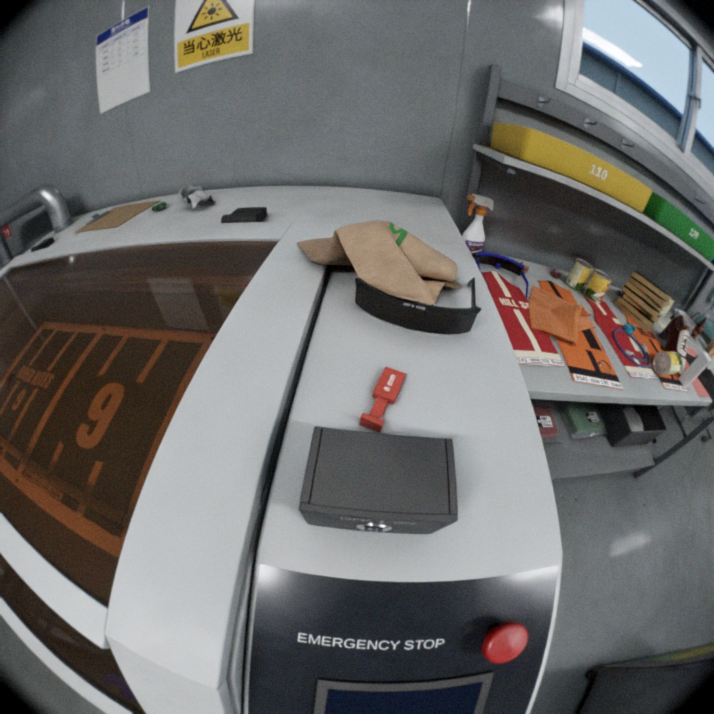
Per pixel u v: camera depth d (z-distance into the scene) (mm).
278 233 524
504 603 159
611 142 523
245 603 159
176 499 189
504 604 158
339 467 176
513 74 497
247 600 163
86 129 597
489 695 107
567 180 477
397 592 170
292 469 235
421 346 348
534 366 568
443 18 403
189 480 202
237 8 376
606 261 888
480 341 362
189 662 99
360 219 632
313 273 422
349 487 167
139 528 165
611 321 729
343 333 357
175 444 223
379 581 175
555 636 627
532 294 772
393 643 147
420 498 163
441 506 159
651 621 466
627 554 817
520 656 127
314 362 322
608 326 707
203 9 352
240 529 181
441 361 333
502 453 252
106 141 667
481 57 481
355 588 172
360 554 189
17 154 530
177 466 209
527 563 176
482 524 204
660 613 471
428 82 577
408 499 163
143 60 450
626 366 585
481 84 549
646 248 782
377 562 184
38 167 646
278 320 344
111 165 752
